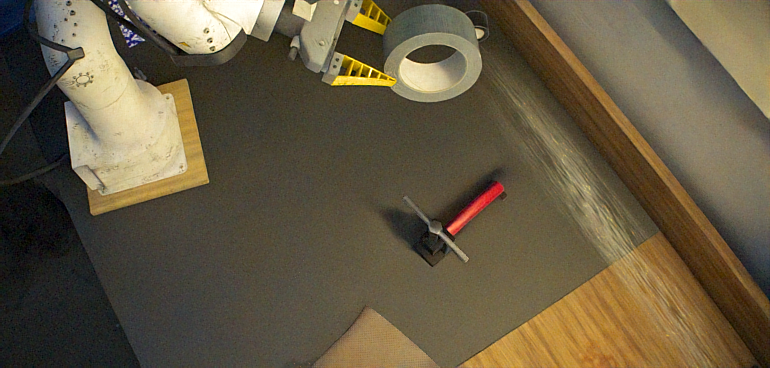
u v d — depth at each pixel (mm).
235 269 952
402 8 1114
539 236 974
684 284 950
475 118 1042
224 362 904
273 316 928
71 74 754
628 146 944
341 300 938
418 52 1083
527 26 1020
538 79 1068
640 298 942
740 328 909
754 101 684
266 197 991
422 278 951
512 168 1012
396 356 908
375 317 927
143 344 911
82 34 749
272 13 773
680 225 924
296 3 767
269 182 1000
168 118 947
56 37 744
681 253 956
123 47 1084
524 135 1032
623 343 919
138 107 890
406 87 854
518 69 1074
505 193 985
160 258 956
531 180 1006
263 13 772
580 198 996
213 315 927
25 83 1059
